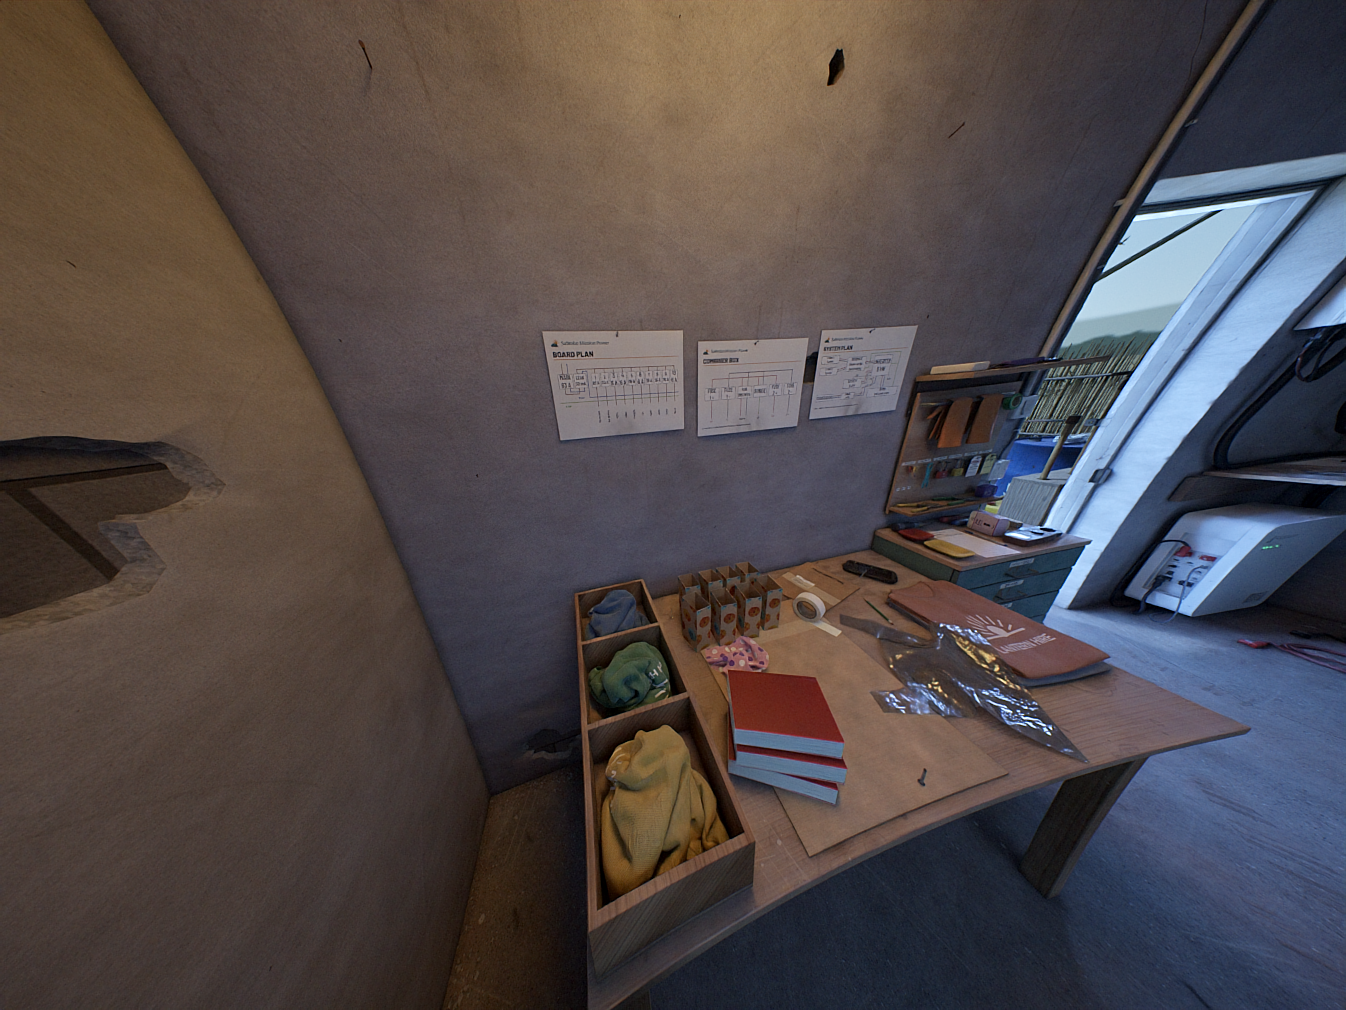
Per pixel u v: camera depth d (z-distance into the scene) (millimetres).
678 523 1113
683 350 910
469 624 1016
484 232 707
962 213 1014
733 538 1209
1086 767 680
